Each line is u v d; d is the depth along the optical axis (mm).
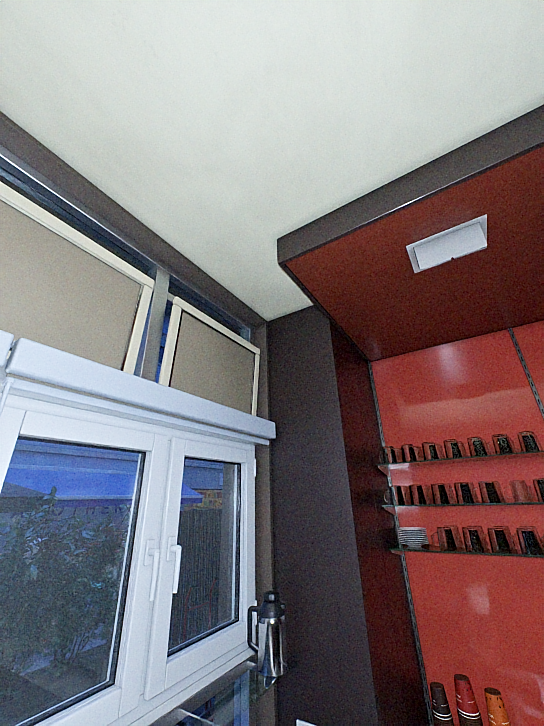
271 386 1753
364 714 1065
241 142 970
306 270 1327
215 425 1288
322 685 1157
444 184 983
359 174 1077
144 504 1028
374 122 929
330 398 1533
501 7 717
